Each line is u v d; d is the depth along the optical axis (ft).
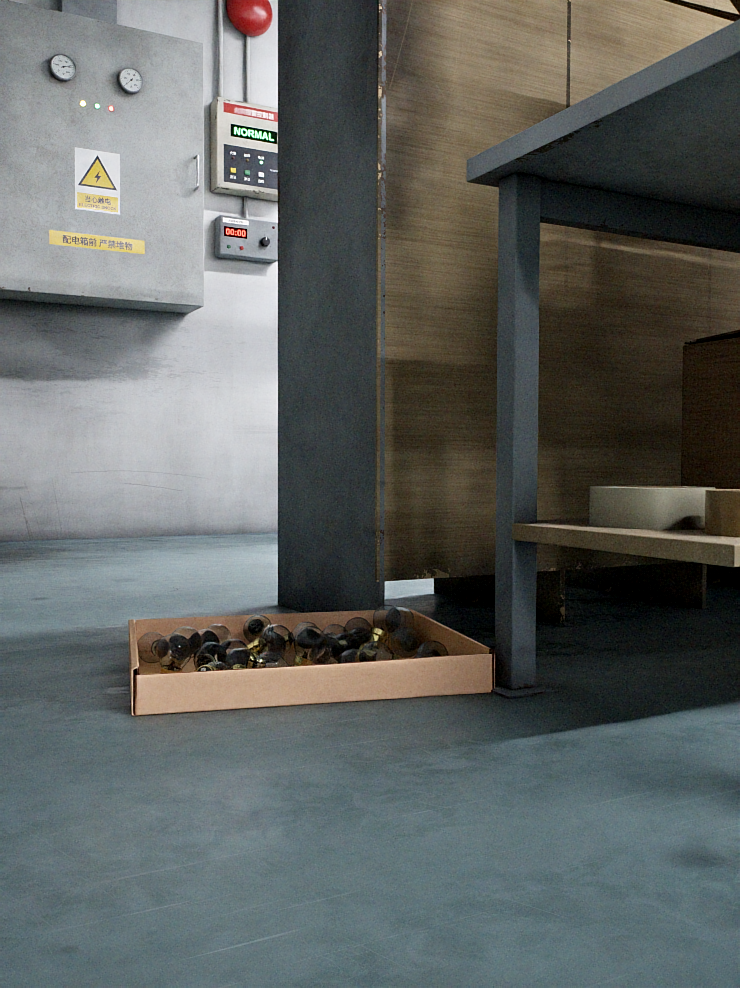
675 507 3.550
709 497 3.319
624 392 5.865
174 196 11.510
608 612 6.111
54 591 7.011
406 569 5.166
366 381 5.183
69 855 2.310
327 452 5.649
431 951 1.862
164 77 11.403
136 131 11.267
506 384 3.947
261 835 2.438
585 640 5.141
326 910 2.031
